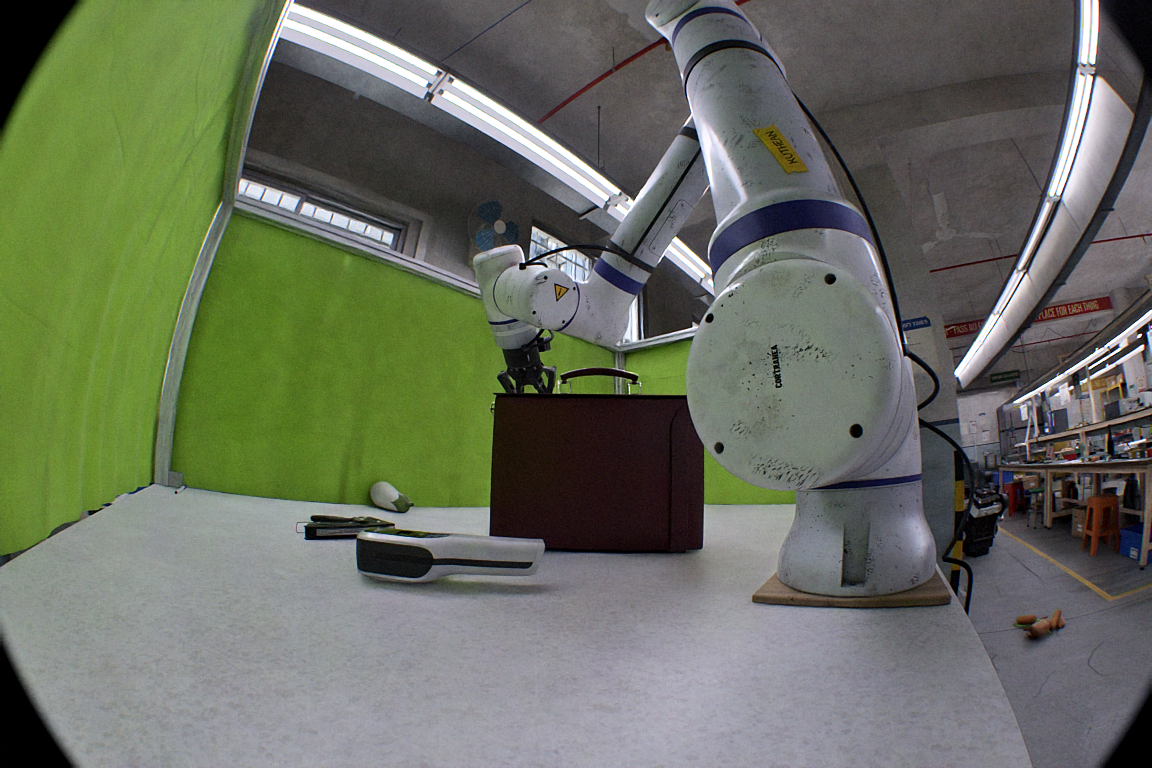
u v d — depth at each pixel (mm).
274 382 855
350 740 106
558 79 2013
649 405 676
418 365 1233
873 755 86
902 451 305
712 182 340
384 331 1141
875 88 1626
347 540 530
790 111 286
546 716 160
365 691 152
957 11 754
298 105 1509
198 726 62
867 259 231
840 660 185
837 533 318
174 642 108
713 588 404
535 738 139
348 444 1013
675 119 2319
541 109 2272
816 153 275
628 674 212
